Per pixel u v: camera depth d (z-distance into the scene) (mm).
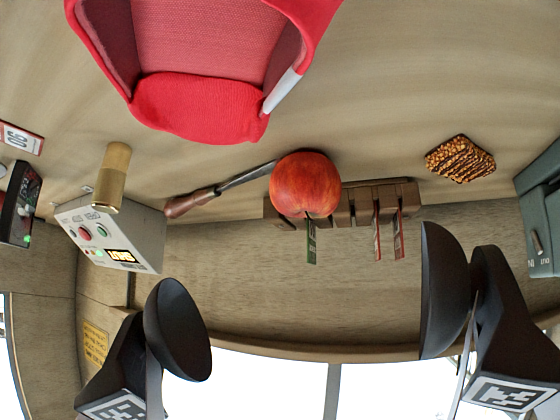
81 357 614
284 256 429
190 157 224
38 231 581
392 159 213
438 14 62
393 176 251
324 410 357
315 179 187
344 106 147
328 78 123
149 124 124
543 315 177
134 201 362
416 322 309
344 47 98
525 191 177
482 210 303
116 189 180
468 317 270
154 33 74
